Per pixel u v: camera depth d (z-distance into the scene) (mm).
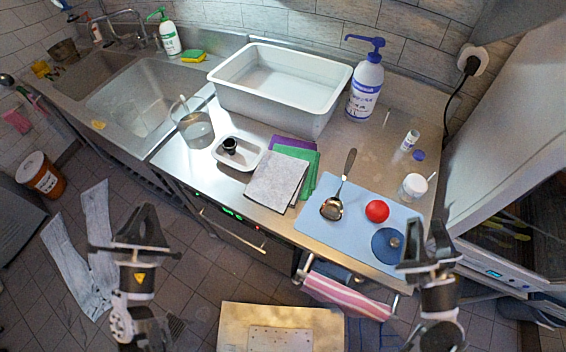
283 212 555
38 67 1131
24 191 1285
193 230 1411
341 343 688
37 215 1293
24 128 1228
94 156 1768
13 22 991
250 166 598
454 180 582
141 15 984
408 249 287
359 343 1037
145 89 1129
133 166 921
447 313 249
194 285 1226
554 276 445
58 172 1530
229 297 1194
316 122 605
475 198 434
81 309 1082
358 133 699
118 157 978
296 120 634
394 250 484
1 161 1180
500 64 469
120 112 1048
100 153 1537
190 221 1444
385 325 1062
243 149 664
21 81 1134
